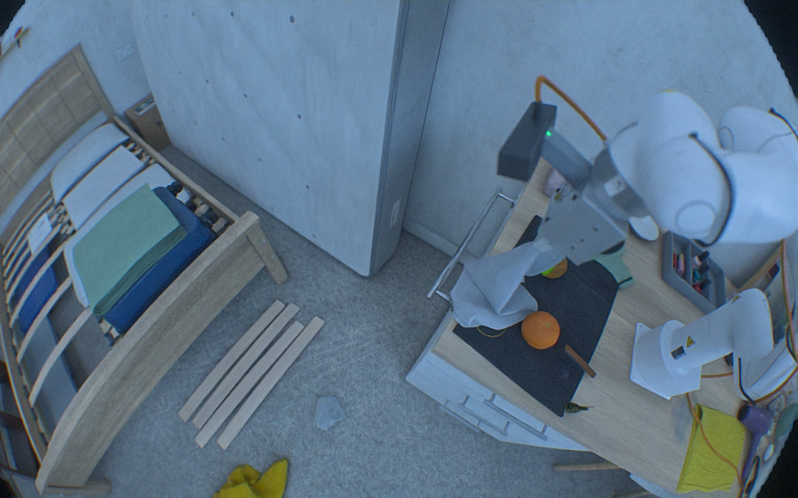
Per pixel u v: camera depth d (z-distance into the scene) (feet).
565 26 1.587
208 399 3.412
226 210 3.556
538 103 0.786
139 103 5.426
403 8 1.540
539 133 0.775
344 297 4.261
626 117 1.773
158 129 5.661
